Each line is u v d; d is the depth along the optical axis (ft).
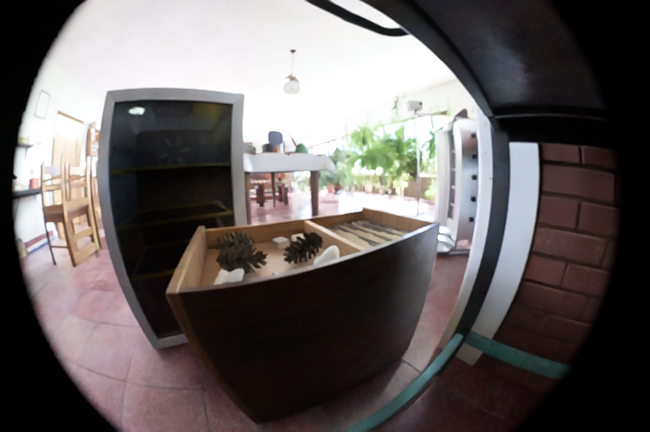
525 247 0.701
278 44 7.107
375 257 0.844
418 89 11.452
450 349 0.762
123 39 2.545
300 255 1.119
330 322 0.758
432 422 0.443
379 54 7.873
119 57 3.357
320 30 6.201
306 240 1.223
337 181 11.345
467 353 0.947
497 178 0.735
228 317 0.527
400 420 0.584
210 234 1.267
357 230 1.532
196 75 8.323
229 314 0.529
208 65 7.679
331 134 23.754
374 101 15.102
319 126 24.726
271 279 0.601
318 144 27.208
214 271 0.950
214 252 1.226
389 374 1.129
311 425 0.659
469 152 3.083
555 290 0.362
